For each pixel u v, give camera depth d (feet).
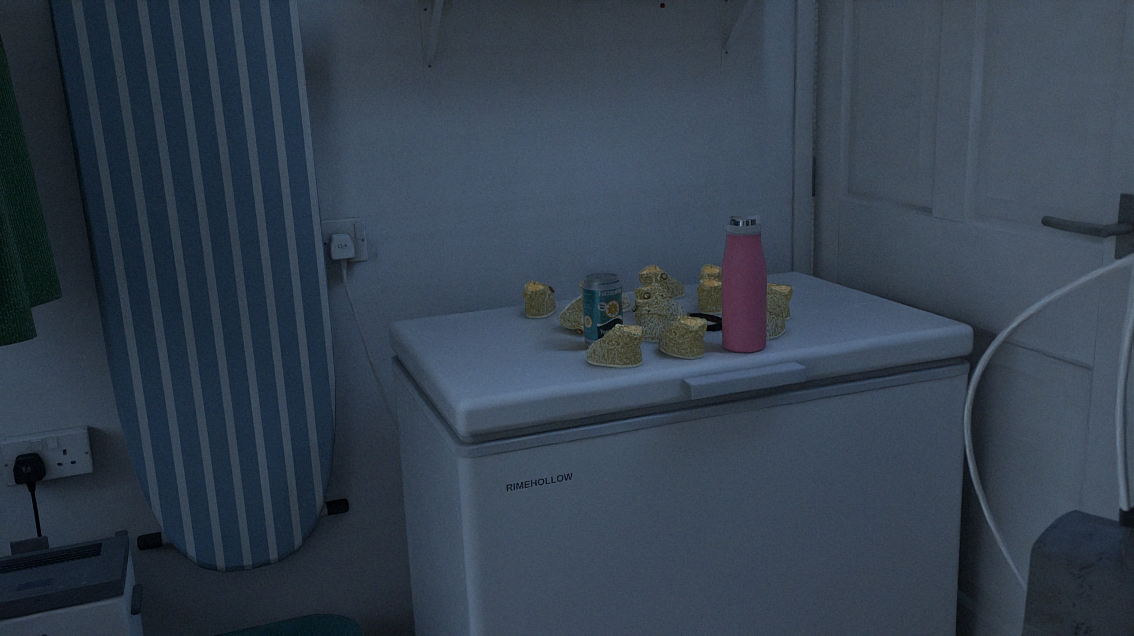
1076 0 5.296
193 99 5.971
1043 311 5.733
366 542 7.235
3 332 4.605
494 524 5.053
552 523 5.161
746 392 5.428
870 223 7.191
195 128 6.009
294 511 6.737
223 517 6.587
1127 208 5.106
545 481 5.095
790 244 7.882
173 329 6.222
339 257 6.504
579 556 5.256
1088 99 5.291
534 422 4.999
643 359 5.409
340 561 7.200
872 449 5.745
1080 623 2.459
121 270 6.049
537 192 7.103
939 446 5.903
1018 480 6.100
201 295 6.232
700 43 7.274
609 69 7.088
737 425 5.409
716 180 7.550
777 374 5.275
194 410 6.373
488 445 4.943
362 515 7.181
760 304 5.382
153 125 5.931
